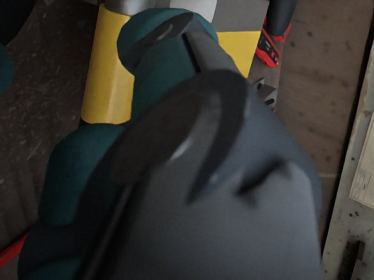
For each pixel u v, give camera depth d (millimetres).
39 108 206
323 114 684
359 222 691
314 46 649
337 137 684
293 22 656
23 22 138
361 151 641
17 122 196
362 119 620
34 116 205
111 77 186
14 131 195
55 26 203
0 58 60
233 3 214
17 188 206
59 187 67
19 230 214
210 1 196
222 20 210
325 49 640
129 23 63
